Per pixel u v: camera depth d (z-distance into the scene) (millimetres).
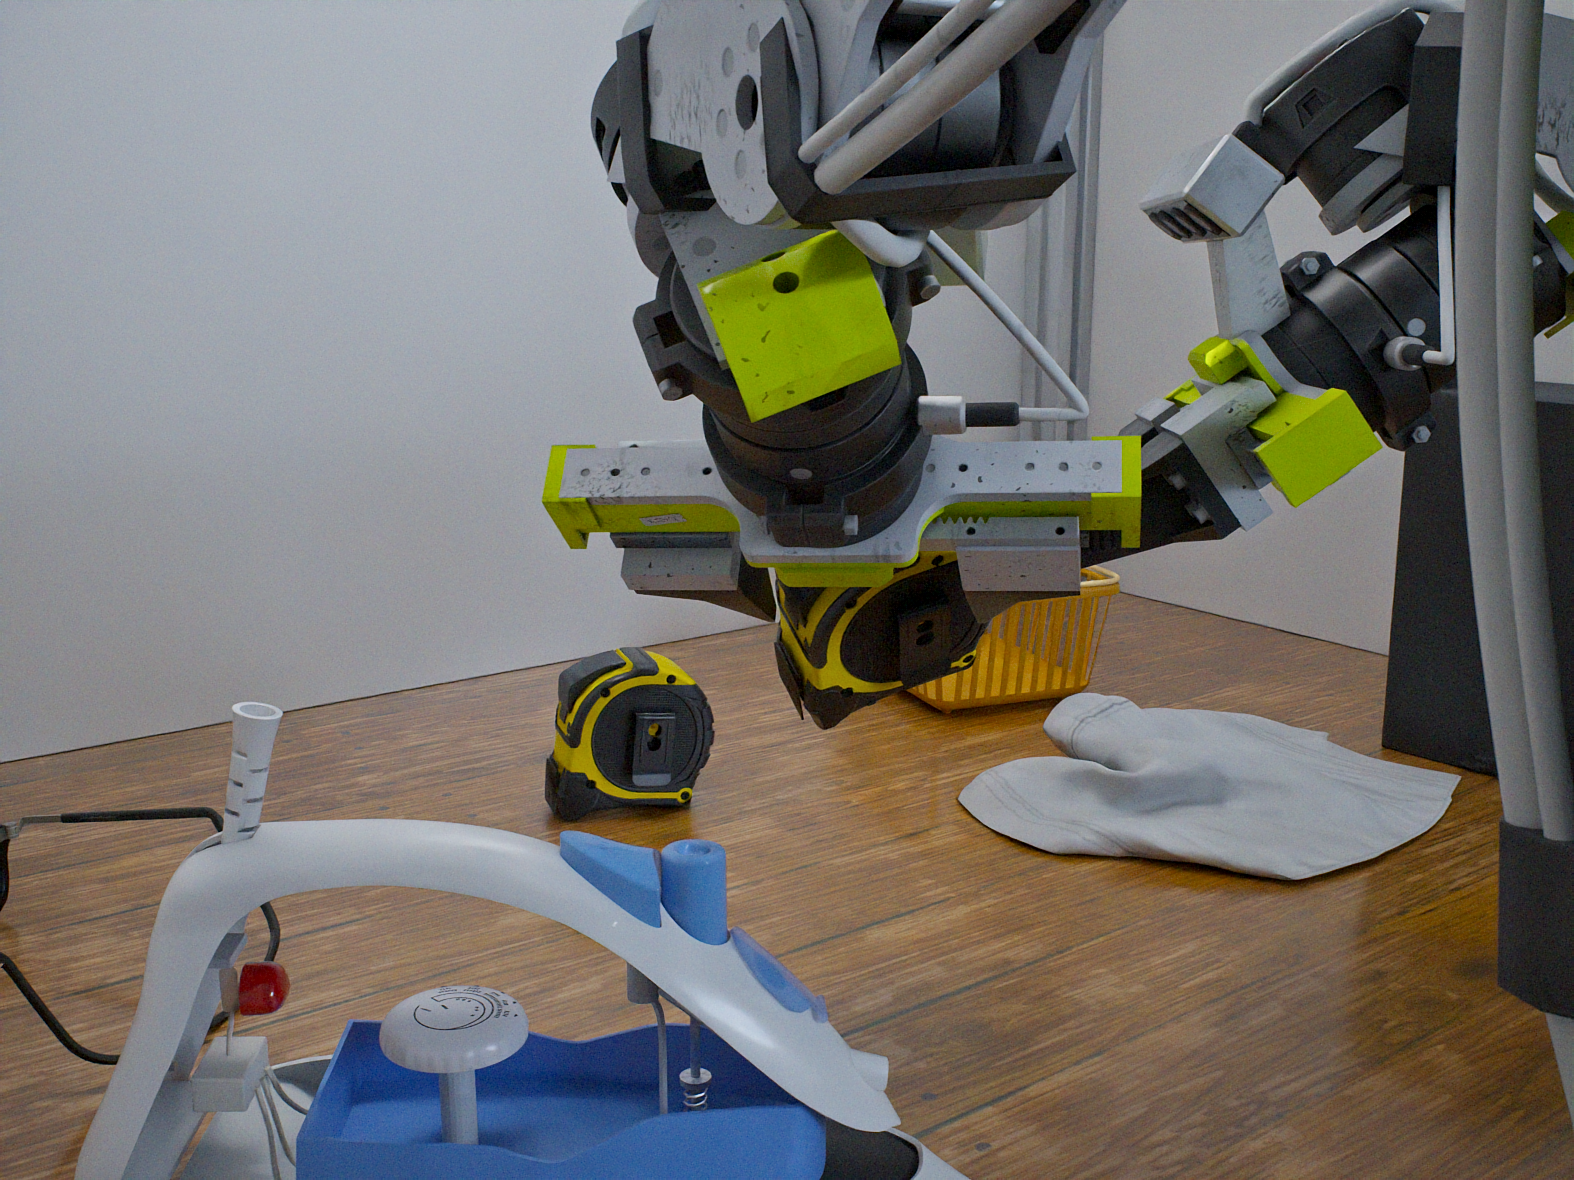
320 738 940
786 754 920
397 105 961
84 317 874
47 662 896
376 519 1003
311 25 920
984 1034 603
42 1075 564
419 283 992
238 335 929
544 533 1079
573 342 1066
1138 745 823
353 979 642
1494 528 182
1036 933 690
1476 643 880
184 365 913
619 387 1094
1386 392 544
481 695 1028
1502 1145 527
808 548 487
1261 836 763
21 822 699
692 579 530
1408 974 651
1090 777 816
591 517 518
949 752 925
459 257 1005
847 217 346
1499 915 190
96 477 894
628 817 821
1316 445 487
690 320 411
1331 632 1170
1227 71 1175
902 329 414
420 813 823
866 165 313
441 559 1036
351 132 947
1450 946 676
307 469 969
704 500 504
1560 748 179
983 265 504
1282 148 569
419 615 1033
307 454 968
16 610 880
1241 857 746
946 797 853
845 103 335
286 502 965
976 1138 534
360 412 984
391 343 988
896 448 454
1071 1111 550
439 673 1050
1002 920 703
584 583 1106
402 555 1018
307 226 942
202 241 906
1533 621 178
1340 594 1160
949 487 488
